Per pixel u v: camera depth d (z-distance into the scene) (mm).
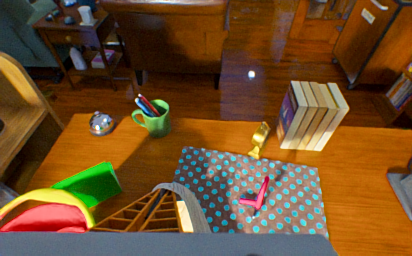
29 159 1000
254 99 2000
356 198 582
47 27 1597
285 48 2610
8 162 615
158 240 57
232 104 1953
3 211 372
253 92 2066
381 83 1960
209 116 1852
